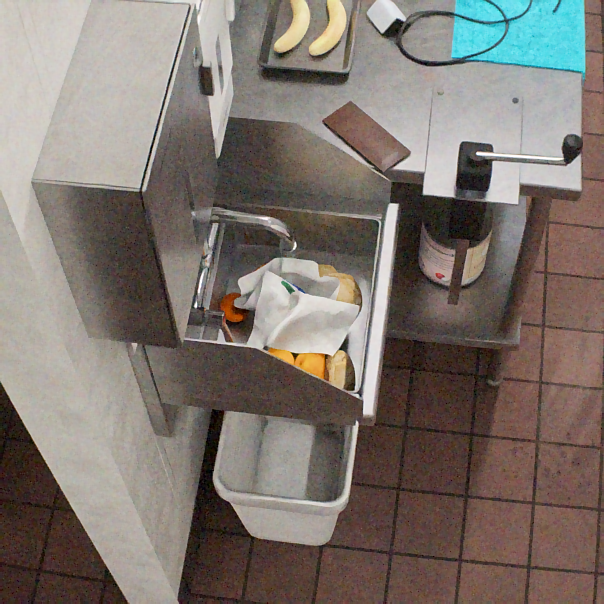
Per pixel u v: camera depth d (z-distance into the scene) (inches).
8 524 107.58
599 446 110.26
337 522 107.24
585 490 108.10
